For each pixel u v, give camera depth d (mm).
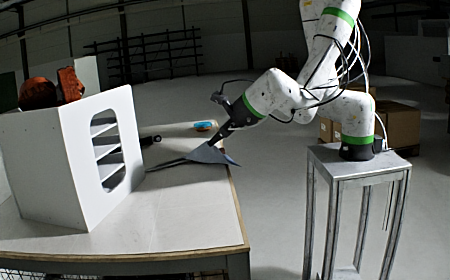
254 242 2226
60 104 814
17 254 608
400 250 1802
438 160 3084
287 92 892
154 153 1297
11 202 897
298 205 2677
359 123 1073
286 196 2871
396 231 1079
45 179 710
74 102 685
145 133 1646
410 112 3183
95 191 758
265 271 1889
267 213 2615
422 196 2414
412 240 1867
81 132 712
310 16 1125
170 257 620
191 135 1514
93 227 734
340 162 1121
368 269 1710
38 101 760
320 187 2953
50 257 609
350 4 931
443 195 2333
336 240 1080
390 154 1127
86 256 619
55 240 677
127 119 938
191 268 638
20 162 720
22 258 607
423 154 3335
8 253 608
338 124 3364
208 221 741
